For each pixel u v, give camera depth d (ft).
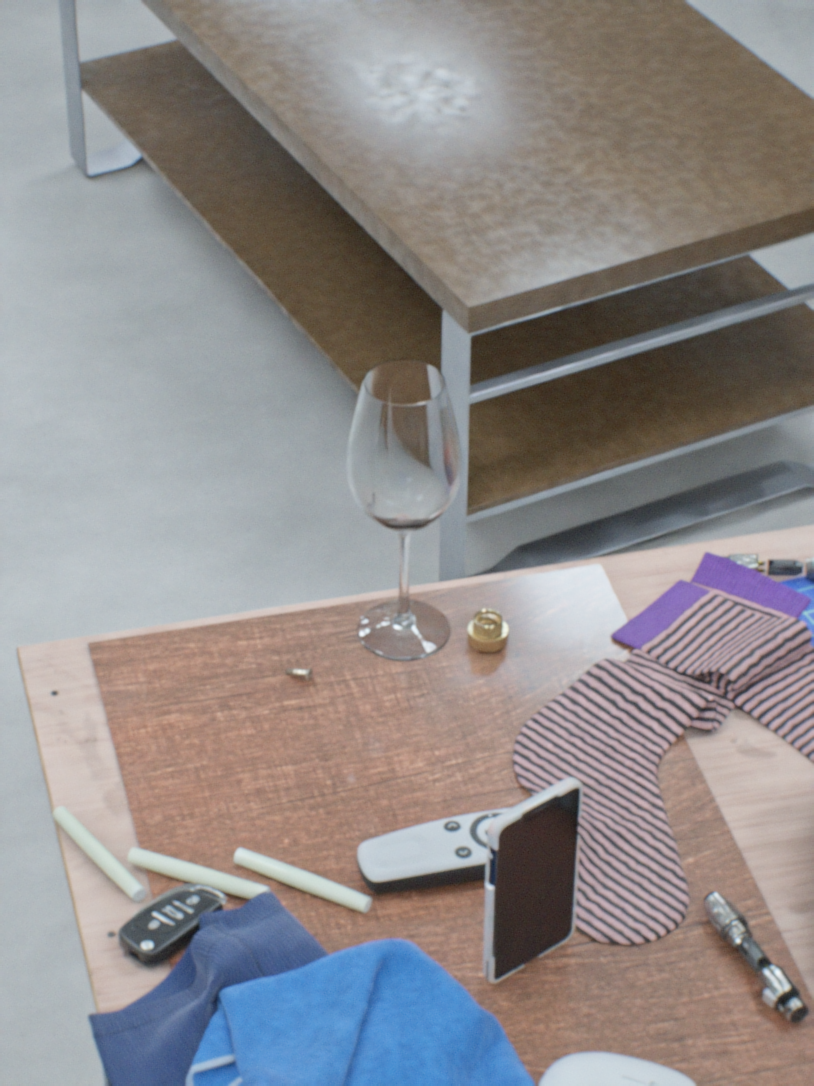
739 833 6.429
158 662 6.887
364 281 12.079
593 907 6.217
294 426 12.162
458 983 5.891
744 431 11.315
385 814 6.467
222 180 12.735
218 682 6.829
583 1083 5.704
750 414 11.311
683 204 10.809
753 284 12.058
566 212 10.764
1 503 11.737
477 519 10.886
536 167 11.026
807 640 6.879
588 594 7.090
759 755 6.634
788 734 6.673
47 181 13.762
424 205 10.805
